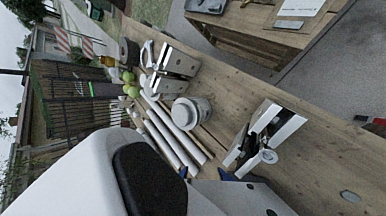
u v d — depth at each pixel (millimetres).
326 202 138
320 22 287
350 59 504
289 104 147
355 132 115
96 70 3572
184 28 1122
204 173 274
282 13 328
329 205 136
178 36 1194
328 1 272
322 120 129
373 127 139
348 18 491
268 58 643
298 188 154
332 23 521
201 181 101
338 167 127
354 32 486
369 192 115
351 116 526
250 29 392
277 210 67
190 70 220
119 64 424
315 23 291
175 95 290
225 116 212
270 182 177
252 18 383
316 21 289
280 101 153
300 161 148
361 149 114
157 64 180
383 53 450
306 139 141
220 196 80
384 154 106
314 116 133
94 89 389
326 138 129
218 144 233
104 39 3094
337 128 123
